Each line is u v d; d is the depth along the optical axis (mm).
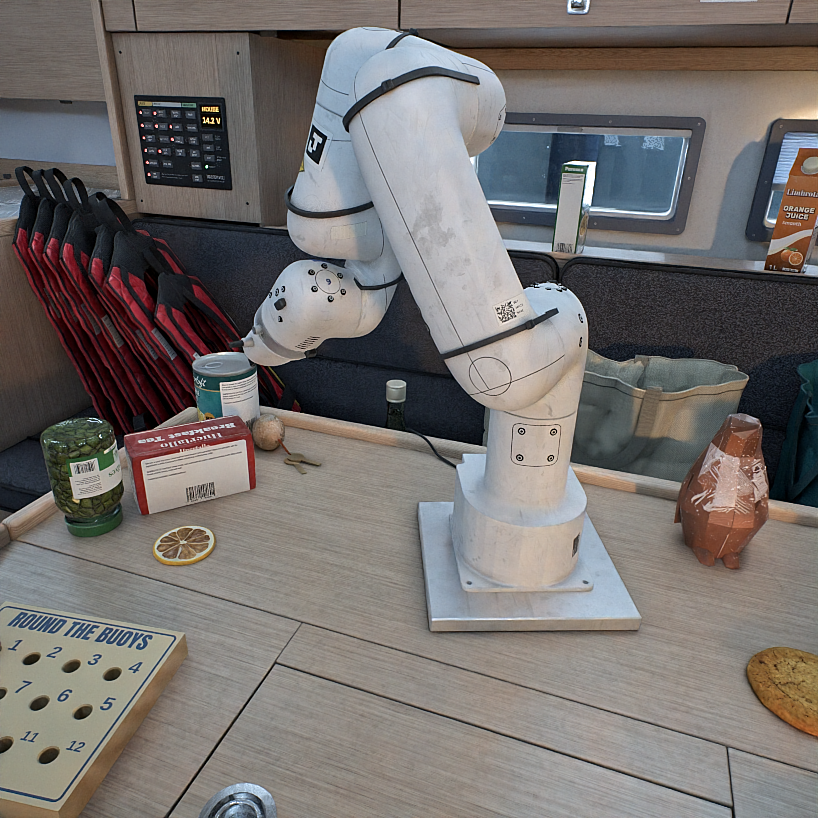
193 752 479
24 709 481
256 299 1606
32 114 2156
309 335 675
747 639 599
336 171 576
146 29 1491
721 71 1503
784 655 564
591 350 1240
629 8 1170
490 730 505
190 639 579
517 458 592
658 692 540
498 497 620
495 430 603
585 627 599
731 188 1586
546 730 504
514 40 1456
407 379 1546
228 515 756
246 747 484
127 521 740
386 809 444
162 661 525
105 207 1288
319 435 949
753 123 1521
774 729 511
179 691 528
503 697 531
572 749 489
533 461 589
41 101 2125
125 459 849
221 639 580
